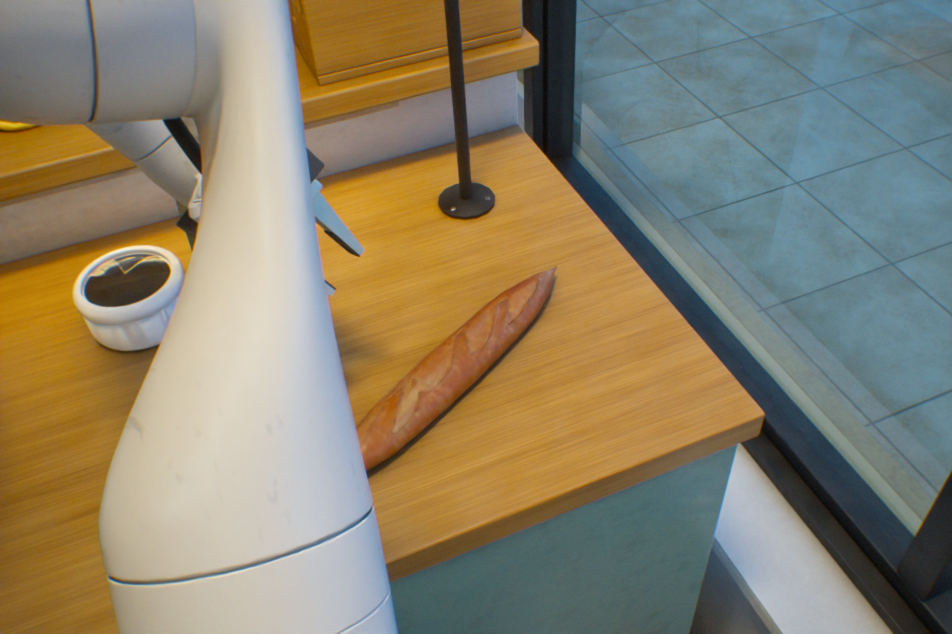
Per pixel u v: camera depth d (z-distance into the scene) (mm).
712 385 848
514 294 905
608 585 956
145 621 272
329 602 280
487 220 1043
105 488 288
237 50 283
